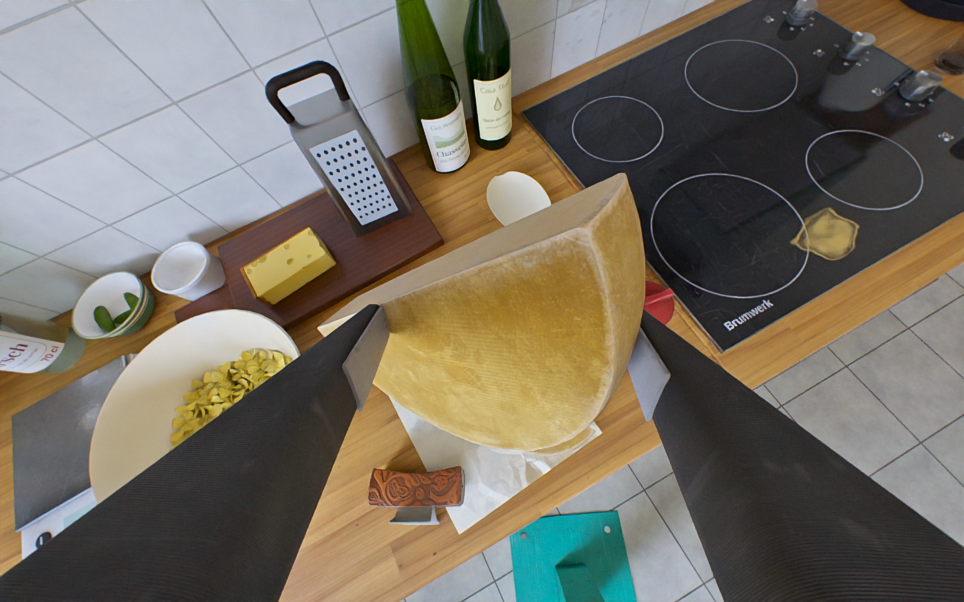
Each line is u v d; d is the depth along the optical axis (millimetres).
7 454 481
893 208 472
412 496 374
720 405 64
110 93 370
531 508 394
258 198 554
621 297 62
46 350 481
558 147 569
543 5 514
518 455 414
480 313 80
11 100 340
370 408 453
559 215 69
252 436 60
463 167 582
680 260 477
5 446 486
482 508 398
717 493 57
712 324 441
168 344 416
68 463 431
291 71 337
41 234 450
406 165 596
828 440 1166
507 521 392
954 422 1148
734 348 434
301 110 380
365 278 503
